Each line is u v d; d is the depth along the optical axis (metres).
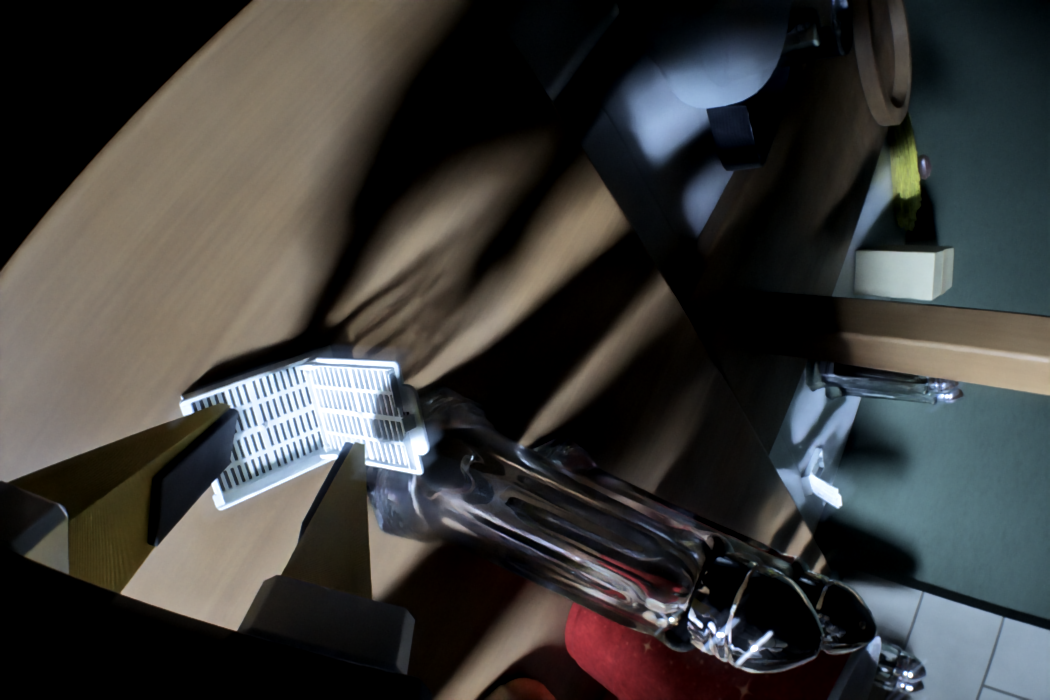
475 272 0.177
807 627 0.088
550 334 0.203
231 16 0.858
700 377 0.280
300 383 0.142
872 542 0.518
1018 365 0.244
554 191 0.195
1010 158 0.642
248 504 0.137
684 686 0.183
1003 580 0.425
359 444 0.118
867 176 0.488
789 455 0.464
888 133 0.575
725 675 0.176
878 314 0.301
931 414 0.549
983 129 0.693
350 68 0.140
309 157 0.136
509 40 0.173
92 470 0.075
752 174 0.327
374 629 0.061
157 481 0.085
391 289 0.157
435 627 0.184
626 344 0.234
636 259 0.232
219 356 0.128
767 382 0.377
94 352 0.110
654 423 0.257
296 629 0.057
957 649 0.414
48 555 0.057
